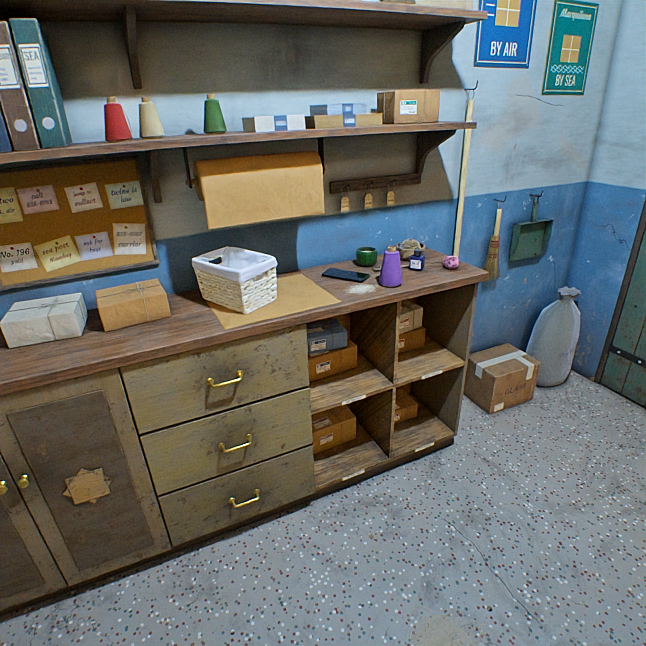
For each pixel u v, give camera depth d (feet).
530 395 7.249
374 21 4.219
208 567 4.807
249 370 4.228
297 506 5.539
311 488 5.281
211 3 3.257
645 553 4.683
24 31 2.888
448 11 4.024
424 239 6.036
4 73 2.919
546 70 5.767
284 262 5.270
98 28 3.624
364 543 5.018
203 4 3.272
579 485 5.620
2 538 3.799
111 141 3.475
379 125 4.305
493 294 7.091
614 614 4.121
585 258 7.355
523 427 6.709
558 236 7.222
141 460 4.112
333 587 4.552
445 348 5.982
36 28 2.910
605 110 6.479
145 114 3.660
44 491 3.798
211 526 4.835
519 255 6.830
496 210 6.394
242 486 4.791
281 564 4.816
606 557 4.679
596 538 4.901
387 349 5.203
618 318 7.050
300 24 4.236
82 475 3.879
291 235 5.169
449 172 5.769
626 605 4.190
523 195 6.508
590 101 6.343
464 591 4.443
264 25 4.158
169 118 4.139
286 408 4.613
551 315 7.232
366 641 4.049
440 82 5.191
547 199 6.763
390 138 5.210
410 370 5.517
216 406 4.231
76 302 4.008
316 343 5.289
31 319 3.732
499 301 7.223
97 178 4.053
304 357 4.448
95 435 3.798
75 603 4.447
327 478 5.526
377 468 5.929
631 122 6.177
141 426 3.970
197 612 4.351
